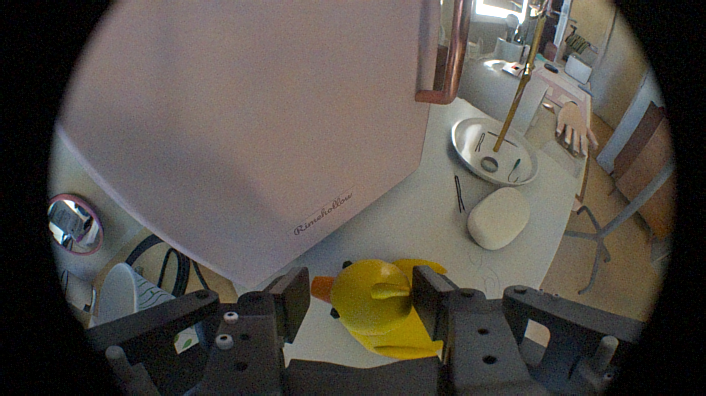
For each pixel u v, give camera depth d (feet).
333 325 0.457
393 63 0.322
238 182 0.273
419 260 0.412
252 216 0.329
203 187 0.236
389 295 0.246
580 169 0.824
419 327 0.320
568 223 3.146
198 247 0.278
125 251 0.700
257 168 0.283
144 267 0.656
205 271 0.668
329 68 0.258
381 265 0.313
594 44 4.077
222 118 0.205
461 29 0.248
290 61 0.217
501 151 0.750
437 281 0.254
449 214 0.621
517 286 0.182
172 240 0.236
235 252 0.346
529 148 0.731
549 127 1.094
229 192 0.271
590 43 4.125
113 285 0.296
